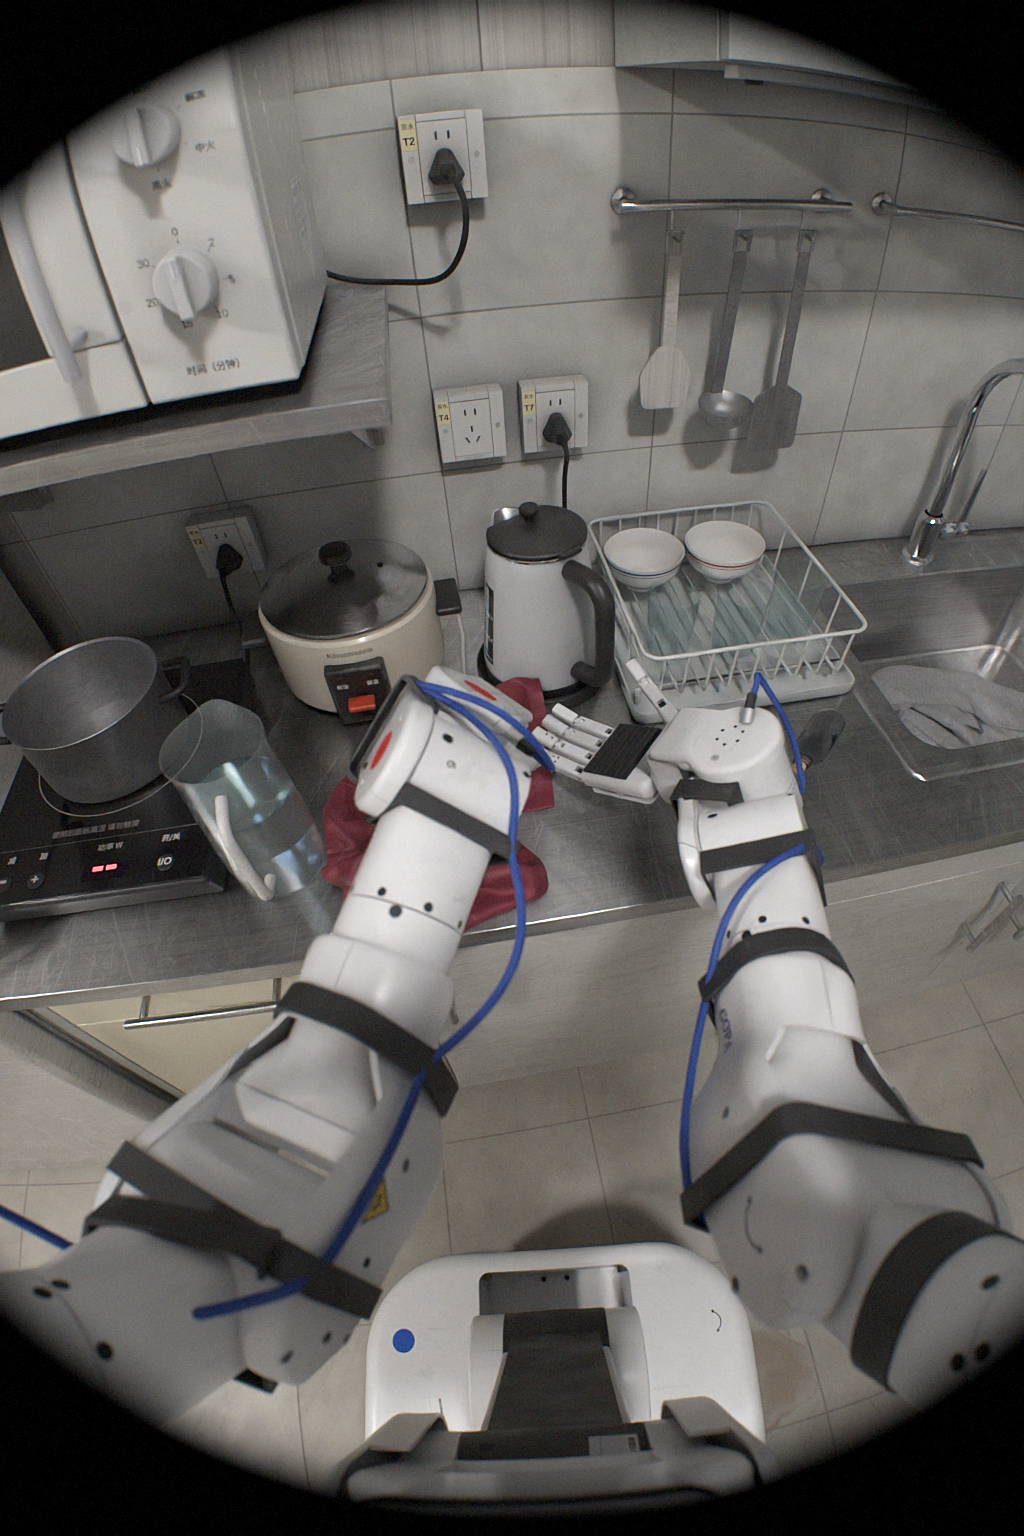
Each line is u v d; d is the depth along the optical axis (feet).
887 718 2.745
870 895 2.855
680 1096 4.348
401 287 2.411
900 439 3.201
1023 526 3.724
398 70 1.881
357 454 2.877
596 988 3.108
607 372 2.779
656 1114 4.283
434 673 1.638
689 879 1.692
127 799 2.420
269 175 1.349
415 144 1.982
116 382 1.428
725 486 3.277
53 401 1.425
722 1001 1.416
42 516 2.799
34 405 1.420
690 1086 1.299
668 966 3.049
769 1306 0.873
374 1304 0.993
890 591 3.461
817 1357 3.290
